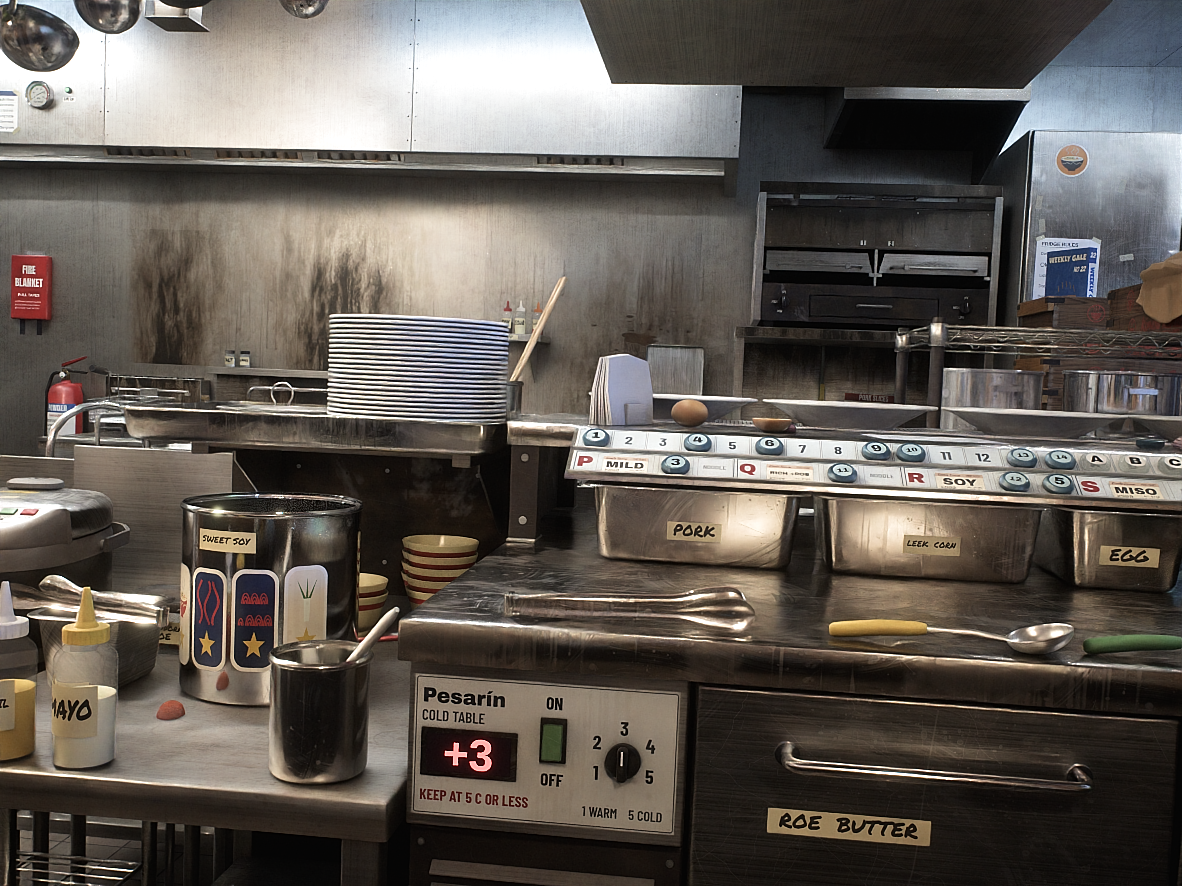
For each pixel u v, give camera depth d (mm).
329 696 1125
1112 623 1209
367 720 1172
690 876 1084
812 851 1067
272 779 1145
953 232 4141
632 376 1685
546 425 1606
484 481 1903
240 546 1365
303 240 5026
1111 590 1415
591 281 4888
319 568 1400
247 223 5051
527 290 4922
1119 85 4596
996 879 1049
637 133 3988
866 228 4176
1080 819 1037
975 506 1404
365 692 1160
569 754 1099
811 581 1390
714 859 1078
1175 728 1023
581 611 1110
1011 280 4089
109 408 2443
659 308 4861
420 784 1118
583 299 4896
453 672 1108
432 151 4076
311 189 5009
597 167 4701
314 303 5036
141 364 5146
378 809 1098
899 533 1432
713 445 1539
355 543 1461
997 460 1495
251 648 1372
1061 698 1017
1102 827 1035
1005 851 1046
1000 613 1238
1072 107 4621
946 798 1050
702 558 1468
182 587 1422
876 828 1058
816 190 4209
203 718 1330
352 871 1116
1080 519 1405
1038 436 1761
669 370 4795
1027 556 1420
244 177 5041
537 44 4011
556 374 4928
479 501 2072
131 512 2177
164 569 2175
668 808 1090
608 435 1549
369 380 1695
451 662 1081
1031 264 3909
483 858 1136
